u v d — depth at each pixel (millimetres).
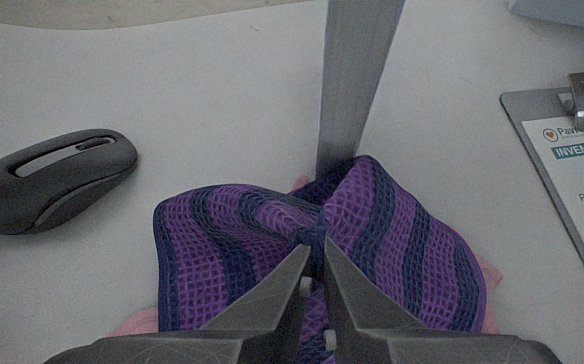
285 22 320
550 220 253
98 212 222
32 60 271
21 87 259
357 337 68
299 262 100
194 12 1350
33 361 185
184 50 293
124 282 204
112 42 289
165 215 194
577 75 289
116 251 212
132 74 276
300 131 267
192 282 190
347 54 120
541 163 272
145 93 268
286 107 276
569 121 295
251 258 195
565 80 324
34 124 246
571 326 219
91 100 261
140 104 263
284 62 297
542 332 215
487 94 304
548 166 270
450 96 299
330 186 201
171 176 239
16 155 201
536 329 216
